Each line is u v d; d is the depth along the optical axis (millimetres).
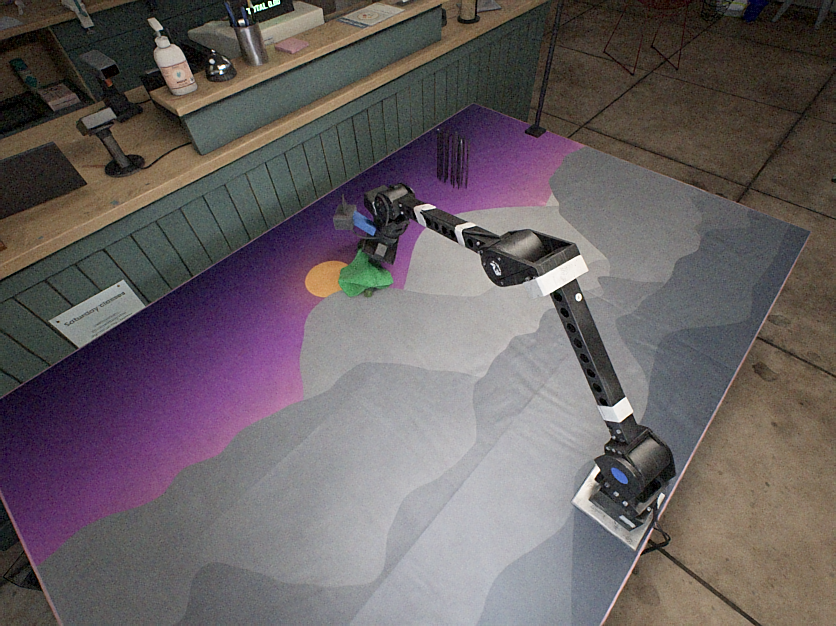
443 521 801
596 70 3537
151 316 1130
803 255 2190
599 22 4157
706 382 956
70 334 1253
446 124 1669
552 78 3478
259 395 976
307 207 1386
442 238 1273
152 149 1305
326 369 1011
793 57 3553
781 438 1621
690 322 1056
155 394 987
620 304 1098
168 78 1123
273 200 1534
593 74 3495
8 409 977
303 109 1424
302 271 1211
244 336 1079
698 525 1451
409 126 1854
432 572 751
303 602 731
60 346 1252
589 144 2876
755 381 1769
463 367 1001
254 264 1235
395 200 935
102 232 1162
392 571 754
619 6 4395
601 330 1051
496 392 959
